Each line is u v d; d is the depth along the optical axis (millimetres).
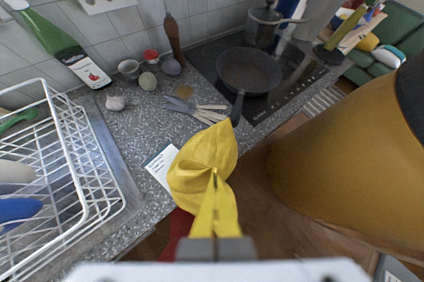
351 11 910
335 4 484
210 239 65
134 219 279
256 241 1019
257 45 565
